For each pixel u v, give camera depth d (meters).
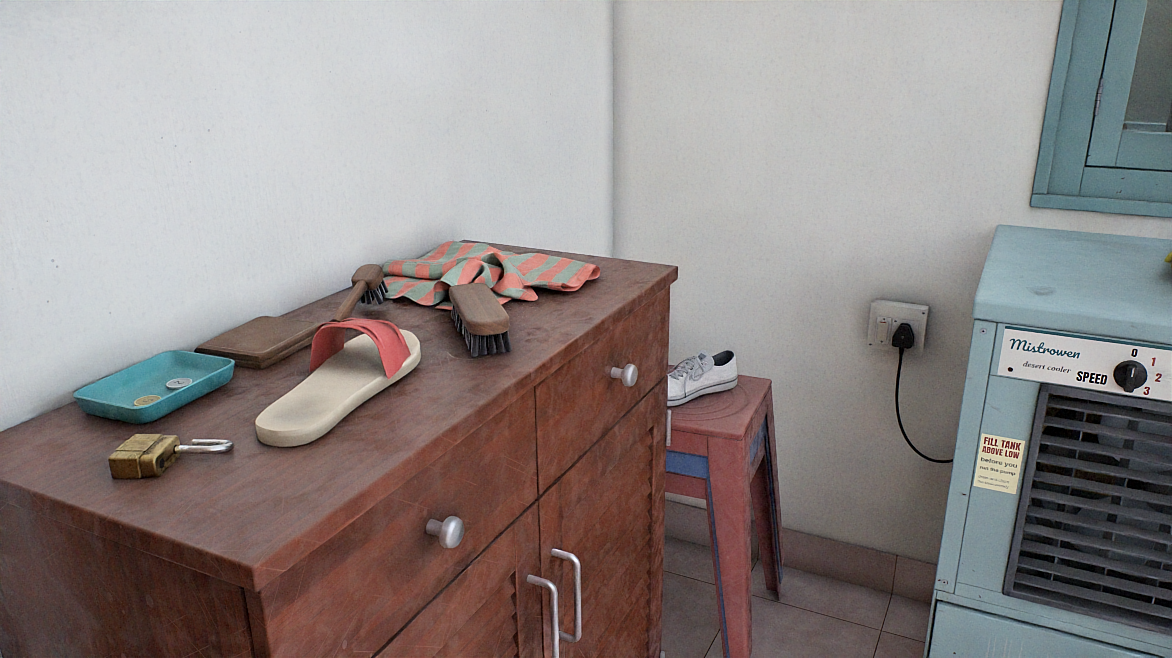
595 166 1.929
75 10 0.865
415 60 1.334
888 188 1.760
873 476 1.965
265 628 0.674
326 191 1.208
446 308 1.155
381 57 1.266
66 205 0.886
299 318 1.135
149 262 0.979
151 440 0.783
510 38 1.556
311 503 0.720
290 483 0.750
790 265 1.897
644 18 1.868
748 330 1.986
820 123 1.778
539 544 1.076
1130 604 1.284
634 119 1.948
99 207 0.917
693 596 2.024
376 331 0.912
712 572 2.107
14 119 0.829
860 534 2.023
